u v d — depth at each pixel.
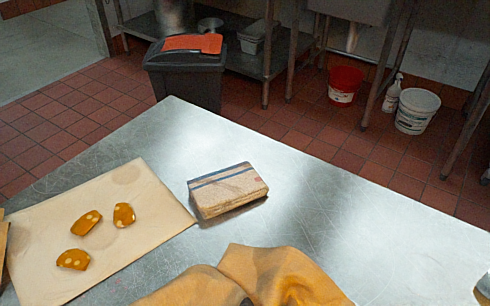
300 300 0.395
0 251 0.429
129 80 2.523
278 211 0.507
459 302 0.411
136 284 0.422
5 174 1.814
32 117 2.179
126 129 0.643
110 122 2.153
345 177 0.560
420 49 2.230
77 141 2.016
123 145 0.610
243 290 0.379
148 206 0.510
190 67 1.797
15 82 2.480
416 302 0.411
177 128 0.647
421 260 0.452
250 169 0.542
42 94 2.372
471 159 1.950
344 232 0.482
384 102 2.245
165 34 2.520
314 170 0.571
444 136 2.099
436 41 2.153
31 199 0.518
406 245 0.468
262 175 0.561
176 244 0.464
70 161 0.578
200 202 0.491
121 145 0.610
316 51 2.438
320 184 0.548
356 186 0.546
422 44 2.207
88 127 2.113
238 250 0.449
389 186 1.790
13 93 2.376
